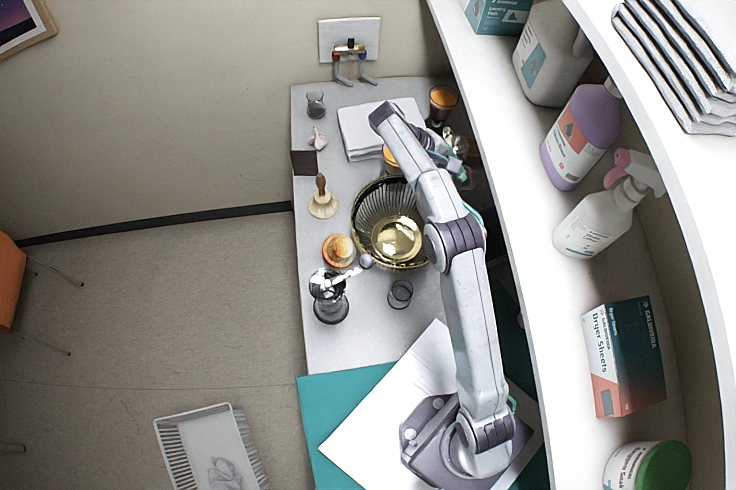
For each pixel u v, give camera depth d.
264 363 1.806
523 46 0.746
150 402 1.666
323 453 0.867
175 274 1.925
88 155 1.354
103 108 1.156
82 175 1.457
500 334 1.022
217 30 1.014
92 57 0.941
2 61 0.770
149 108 1.232
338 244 1.003
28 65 0.844
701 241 0.256
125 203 1.745
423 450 0.694
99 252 1.924
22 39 0.732
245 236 2.034
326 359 0.969
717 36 0.217
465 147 1.004
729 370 0.220
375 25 1.093
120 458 1.527
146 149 1.429
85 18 0.802
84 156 1.351
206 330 1.836
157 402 1.672
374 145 1.137
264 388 1.762
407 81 1.323
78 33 0.837
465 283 0.495
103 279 1.870
